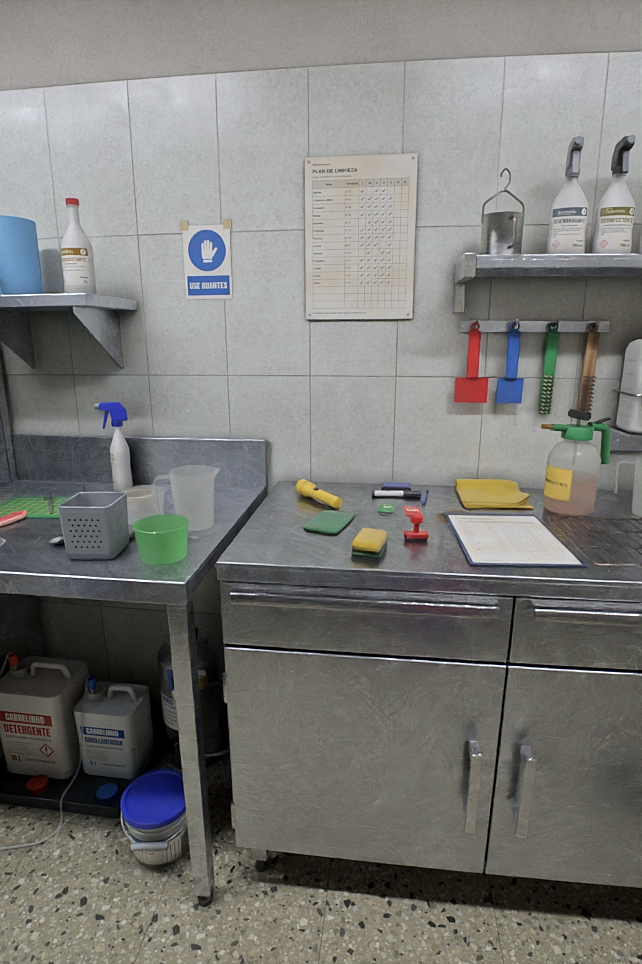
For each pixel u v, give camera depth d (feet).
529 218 4.582
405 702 3.584
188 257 5.011
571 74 4.272
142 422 5.494
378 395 5.128
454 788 3.713
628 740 3.453
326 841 3.976
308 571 3.418
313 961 3.731
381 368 5.061
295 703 3.694
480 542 3.757
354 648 3.527
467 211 4.629
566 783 3.593
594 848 3.701
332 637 3.527
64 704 5.163
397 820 3.844
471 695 3.509
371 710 3.633
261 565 3.447
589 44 4.222
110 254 5.101
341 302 4.925
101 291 5.202
